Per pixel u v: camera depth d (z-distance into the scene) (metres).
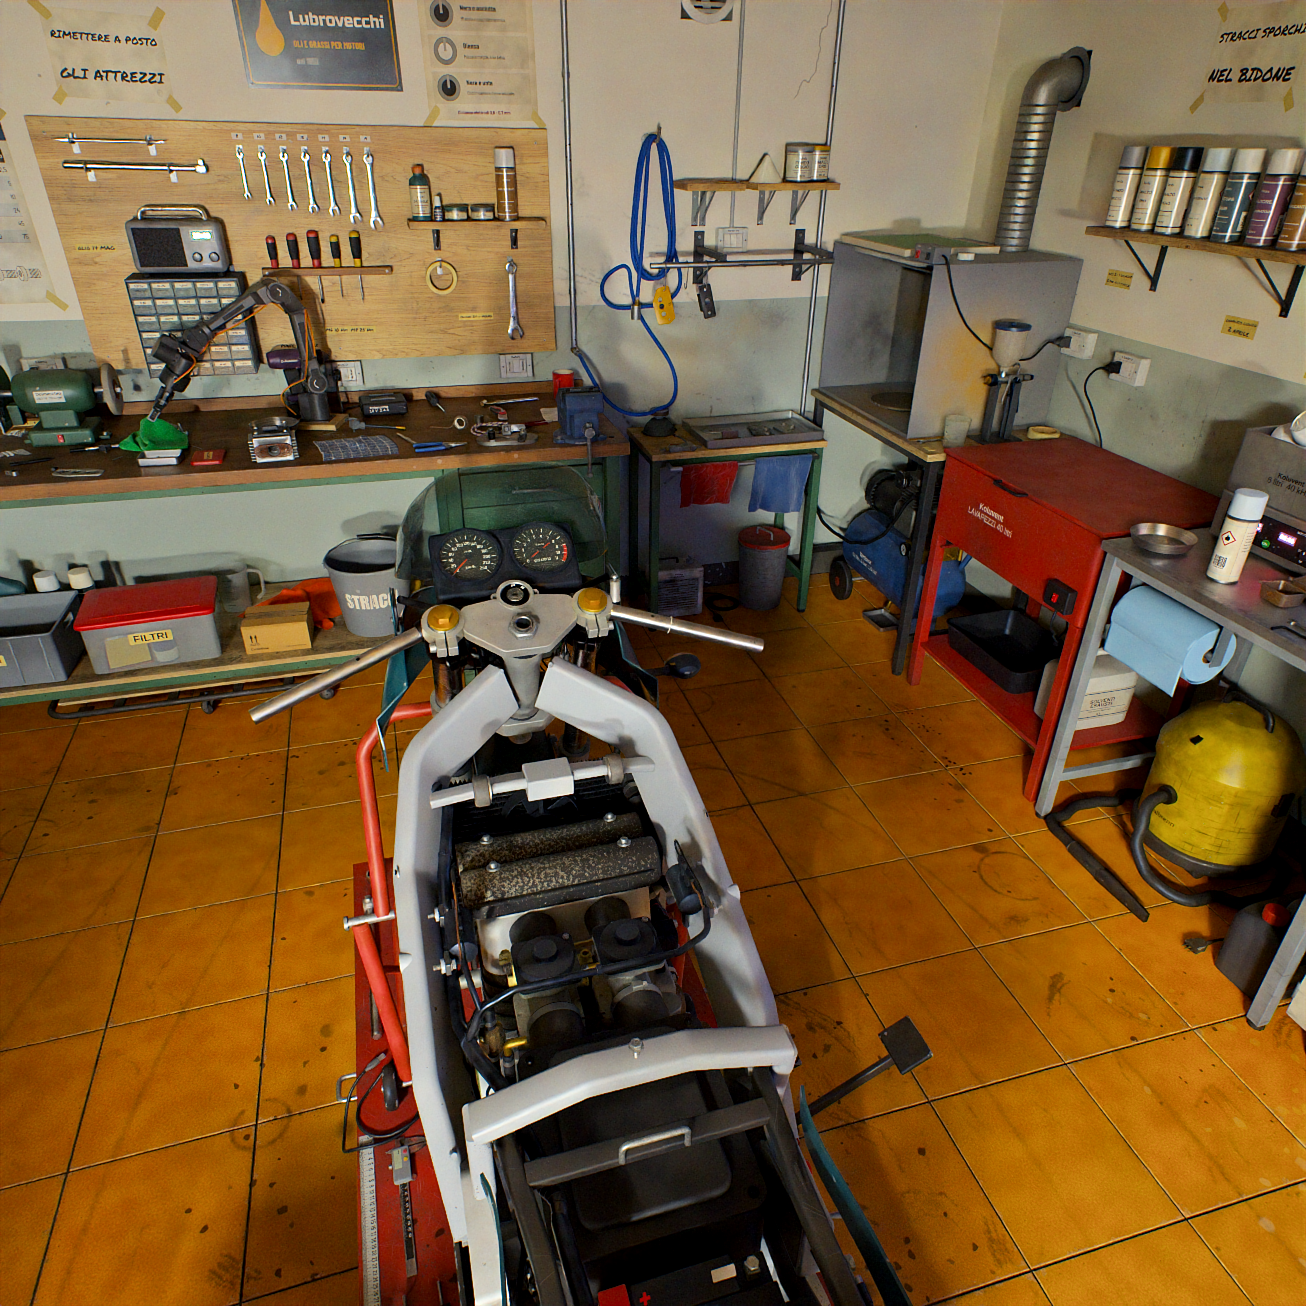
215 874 2.502
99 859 2.550
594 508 3.095
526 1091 0.826
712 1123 0.838
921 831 2.689
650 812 1.277
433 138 2.968
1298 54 2.327
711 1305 0.753
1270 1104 1.961
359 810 2.739
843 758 2.995
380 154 2.948
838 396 3.617
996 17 3.307
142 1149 1.842
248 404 3.196
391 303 3.162
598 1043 0.961
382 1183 1.584
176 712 3.179
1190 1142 1.884
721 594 4.003
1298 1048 2.080
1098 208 2.987
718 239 3.361
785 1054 0.880
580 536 3.130
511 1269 1.466
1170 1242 1.717
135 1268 1.656
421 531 3.608
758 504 3.505
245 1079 1.974
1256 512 2.024
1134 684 2.795
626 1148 0.795
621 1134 0.875
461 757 1.256
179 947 2.283
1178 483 2.704
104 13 2.631
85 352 3.007
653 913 1.307
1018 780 2.907
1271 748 2.331
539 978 1.016
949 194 3.563
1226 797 2.363
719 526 3.974
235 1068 1.996
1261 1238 1.728
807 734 3.111
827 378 3.737
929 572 3.173
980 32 3.315
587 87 3.047
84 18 2.625
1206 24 2.556
